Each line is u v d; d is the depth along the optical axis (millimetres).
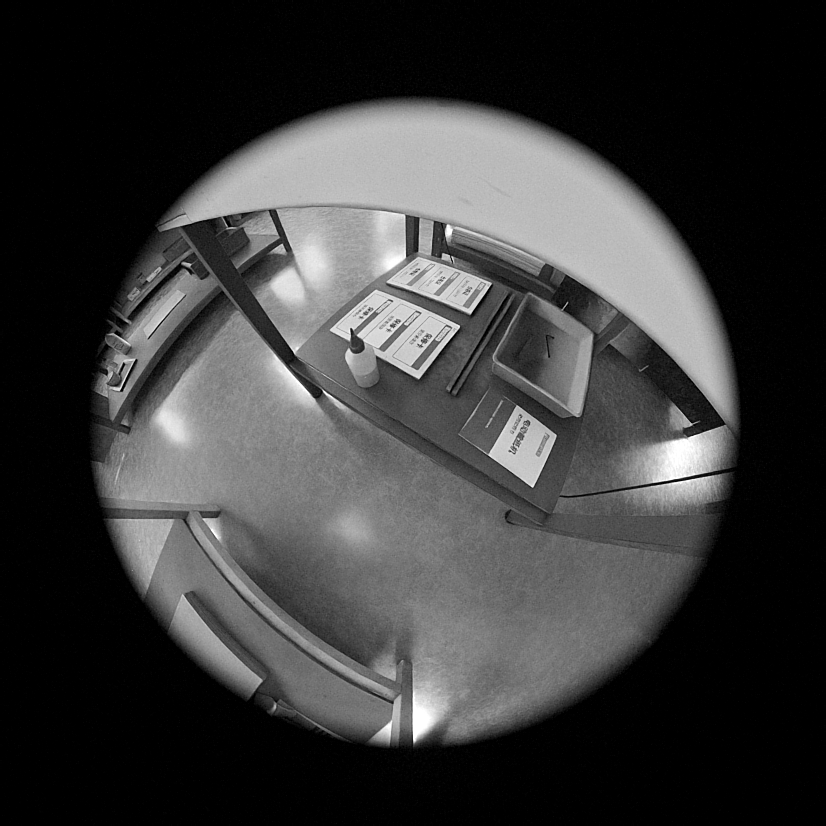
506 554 581
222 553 427
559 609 496
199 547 400
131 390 627
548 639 455
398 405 480
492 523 616
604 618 456
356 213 1382
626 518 206
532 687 378
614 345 754
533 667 415
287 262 1096
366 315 562
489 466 438
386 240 1148
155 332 767
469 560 578
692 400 570
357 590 539
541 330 567
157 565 350
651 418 748
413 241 656
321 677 303
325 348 533
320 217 1395
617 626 432
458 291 604
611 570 527
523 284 854
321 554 574
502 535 602
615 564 534
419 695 392
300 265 1068
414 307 573
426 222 1277
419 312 566
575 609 489
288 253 1146
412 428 464
